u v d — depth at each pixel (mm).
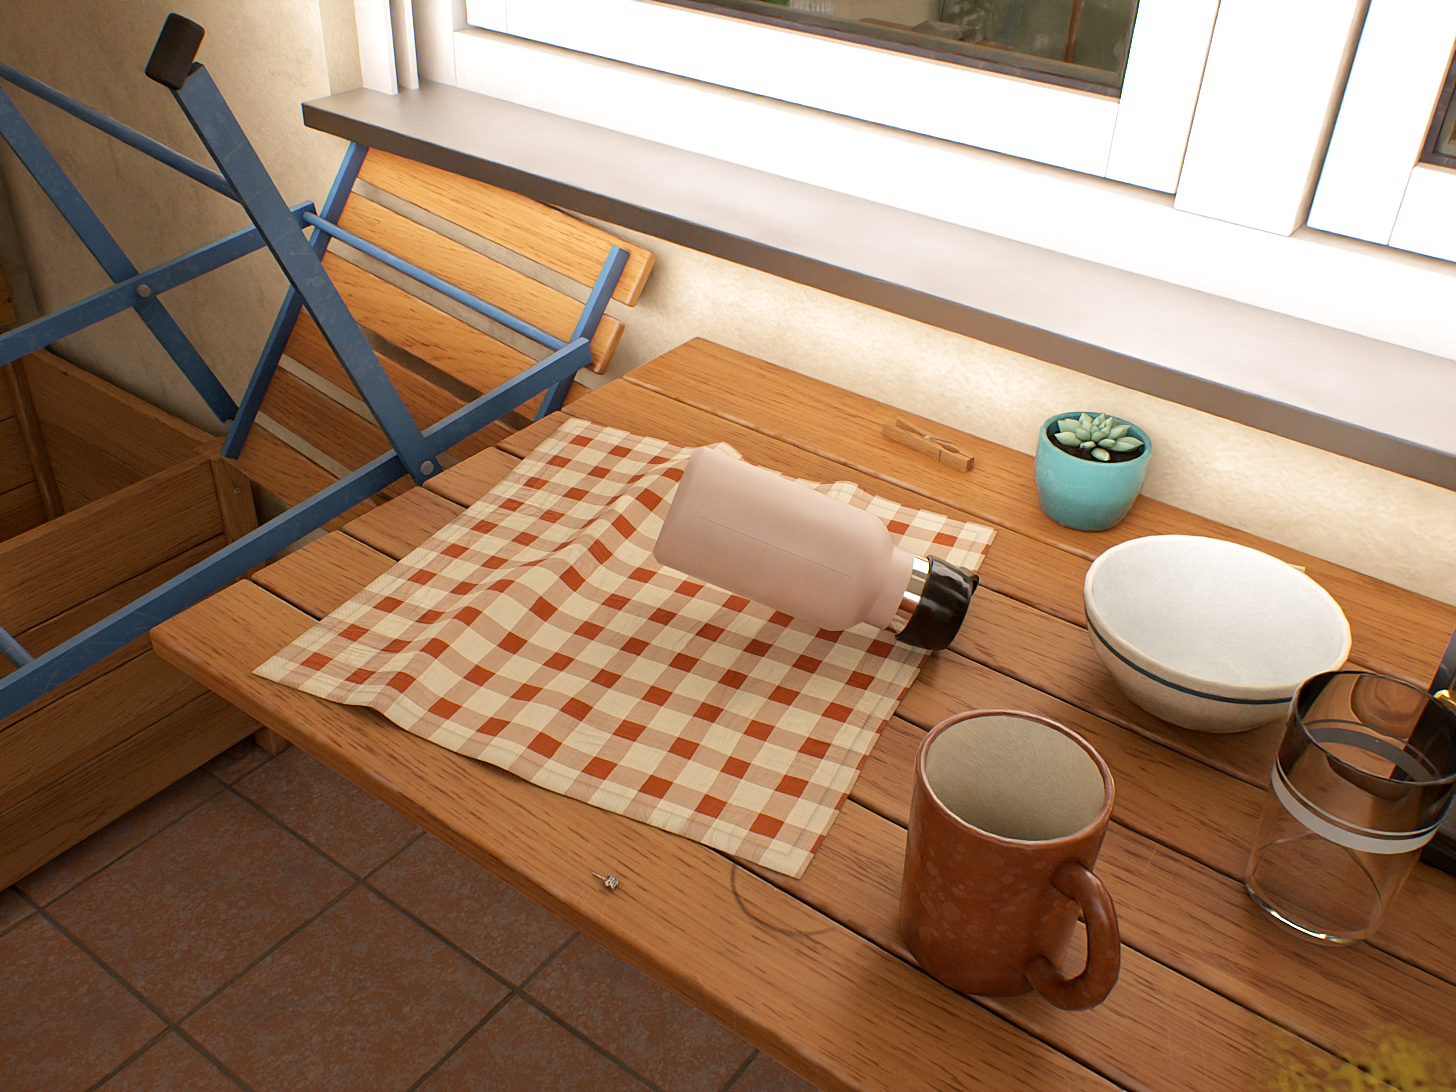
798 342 1025
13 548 1320
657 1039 1394
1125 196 928
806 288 998
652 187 1051
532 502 862
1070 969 571
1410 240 843
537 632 748
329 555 805
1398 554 817
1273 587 737
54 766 1453
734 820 635
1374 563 829
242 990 1422
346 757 663
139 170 1473
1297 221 875
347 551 809
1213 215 894
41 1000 1402
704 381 1015
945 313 894
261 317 1456
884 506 874
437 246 1153
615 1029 1402
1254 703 647
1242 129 859
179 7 1303
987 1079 526
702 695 710
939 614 718
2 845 1434
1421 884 620
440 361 1134
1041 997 559
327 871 1564
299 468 1206
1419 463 751
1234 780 673
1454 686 587
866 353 991
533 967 1463
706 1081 1355
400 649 730
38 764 1435
